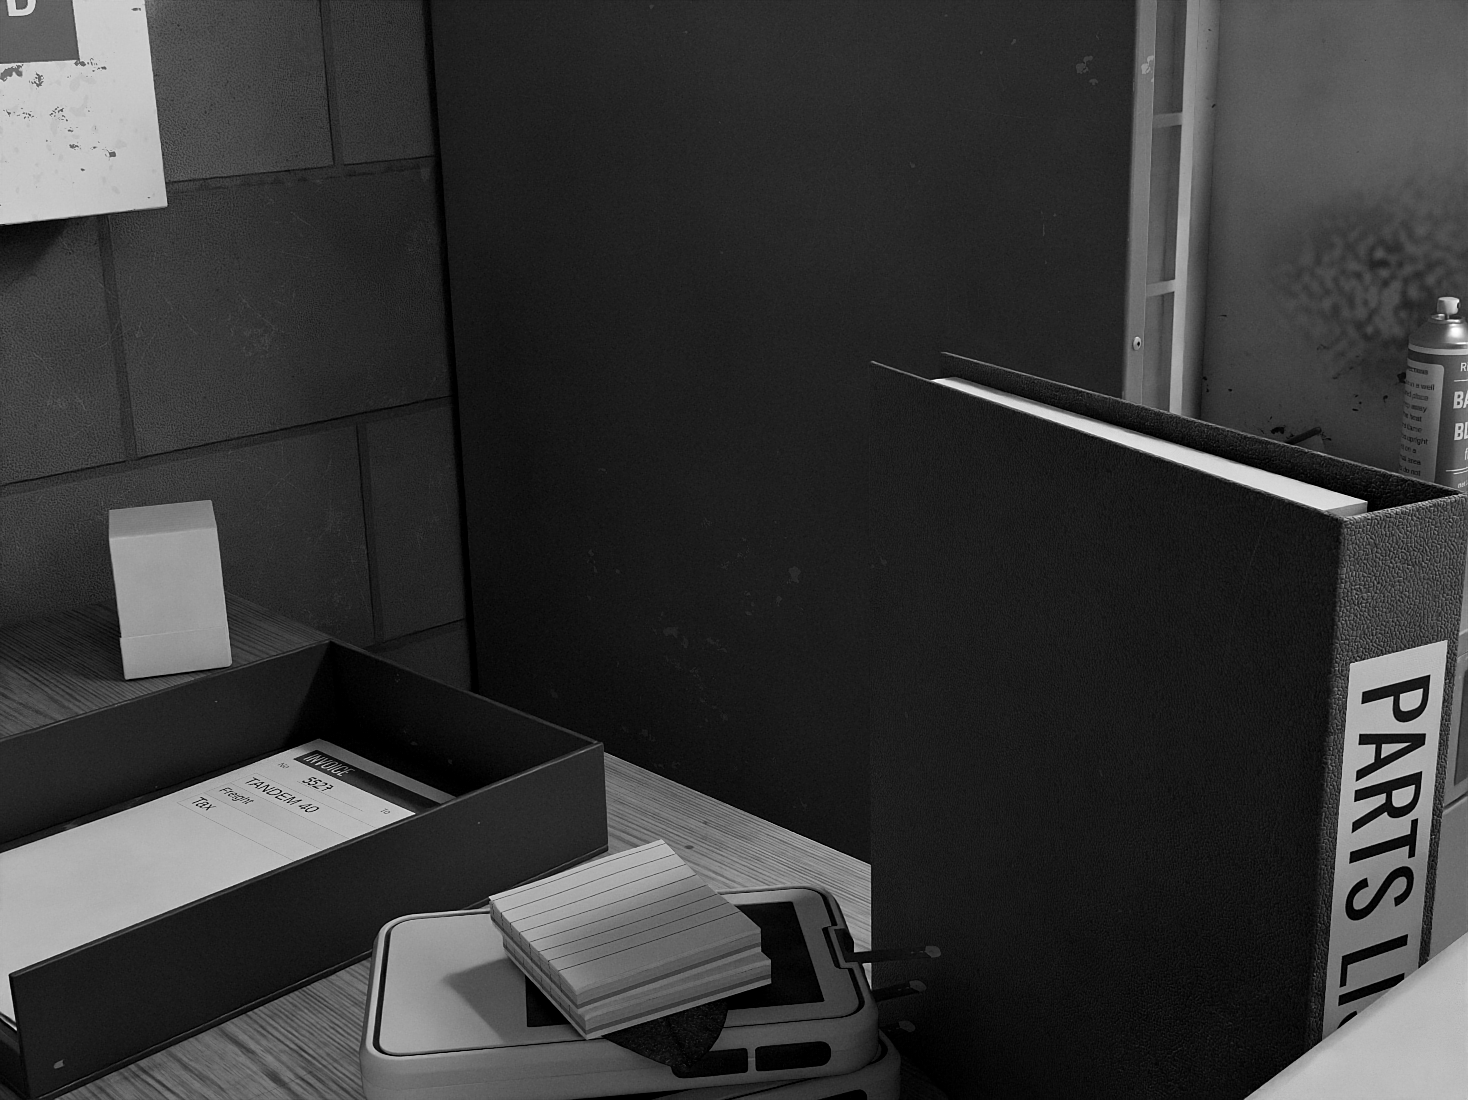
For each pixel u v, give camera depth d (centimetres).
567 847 97.0
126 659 124.9
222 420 147.4
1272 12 192.8
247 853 98.7
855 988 70.5
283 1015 84.2
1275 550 53.9
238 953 83.5
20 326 134.8
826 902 77.1
